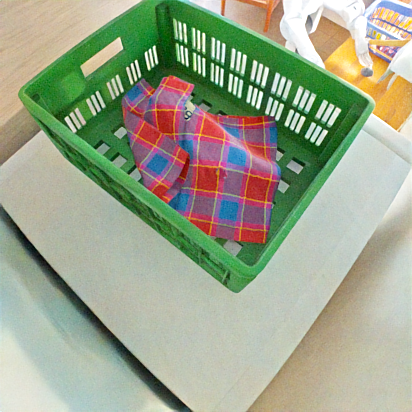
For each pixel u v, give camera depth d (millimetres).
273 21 3255
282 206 481
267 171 469
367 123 571
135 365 443
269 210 475
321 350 483
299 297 437
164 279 443
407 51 1154
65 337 319
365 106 377
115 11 563
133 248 461
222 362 401
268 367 399
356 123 353
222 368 398
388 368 281
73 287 436
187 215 468
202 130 463
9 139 562
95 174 443
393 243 539
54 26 484
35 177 506
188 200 474
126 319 420
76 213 482
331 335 494
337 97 400
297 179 501
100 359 349
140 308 427
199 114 477
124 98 536
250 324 421
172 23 495
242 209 463
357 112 383
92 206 487
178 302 431
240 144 486
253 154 480
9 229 494
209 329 418
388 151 542
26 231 468
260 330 418
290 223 302
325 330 538
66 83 421
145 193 312
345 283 636
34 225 472
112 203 490
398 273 428
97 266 449
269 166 475
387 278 454
